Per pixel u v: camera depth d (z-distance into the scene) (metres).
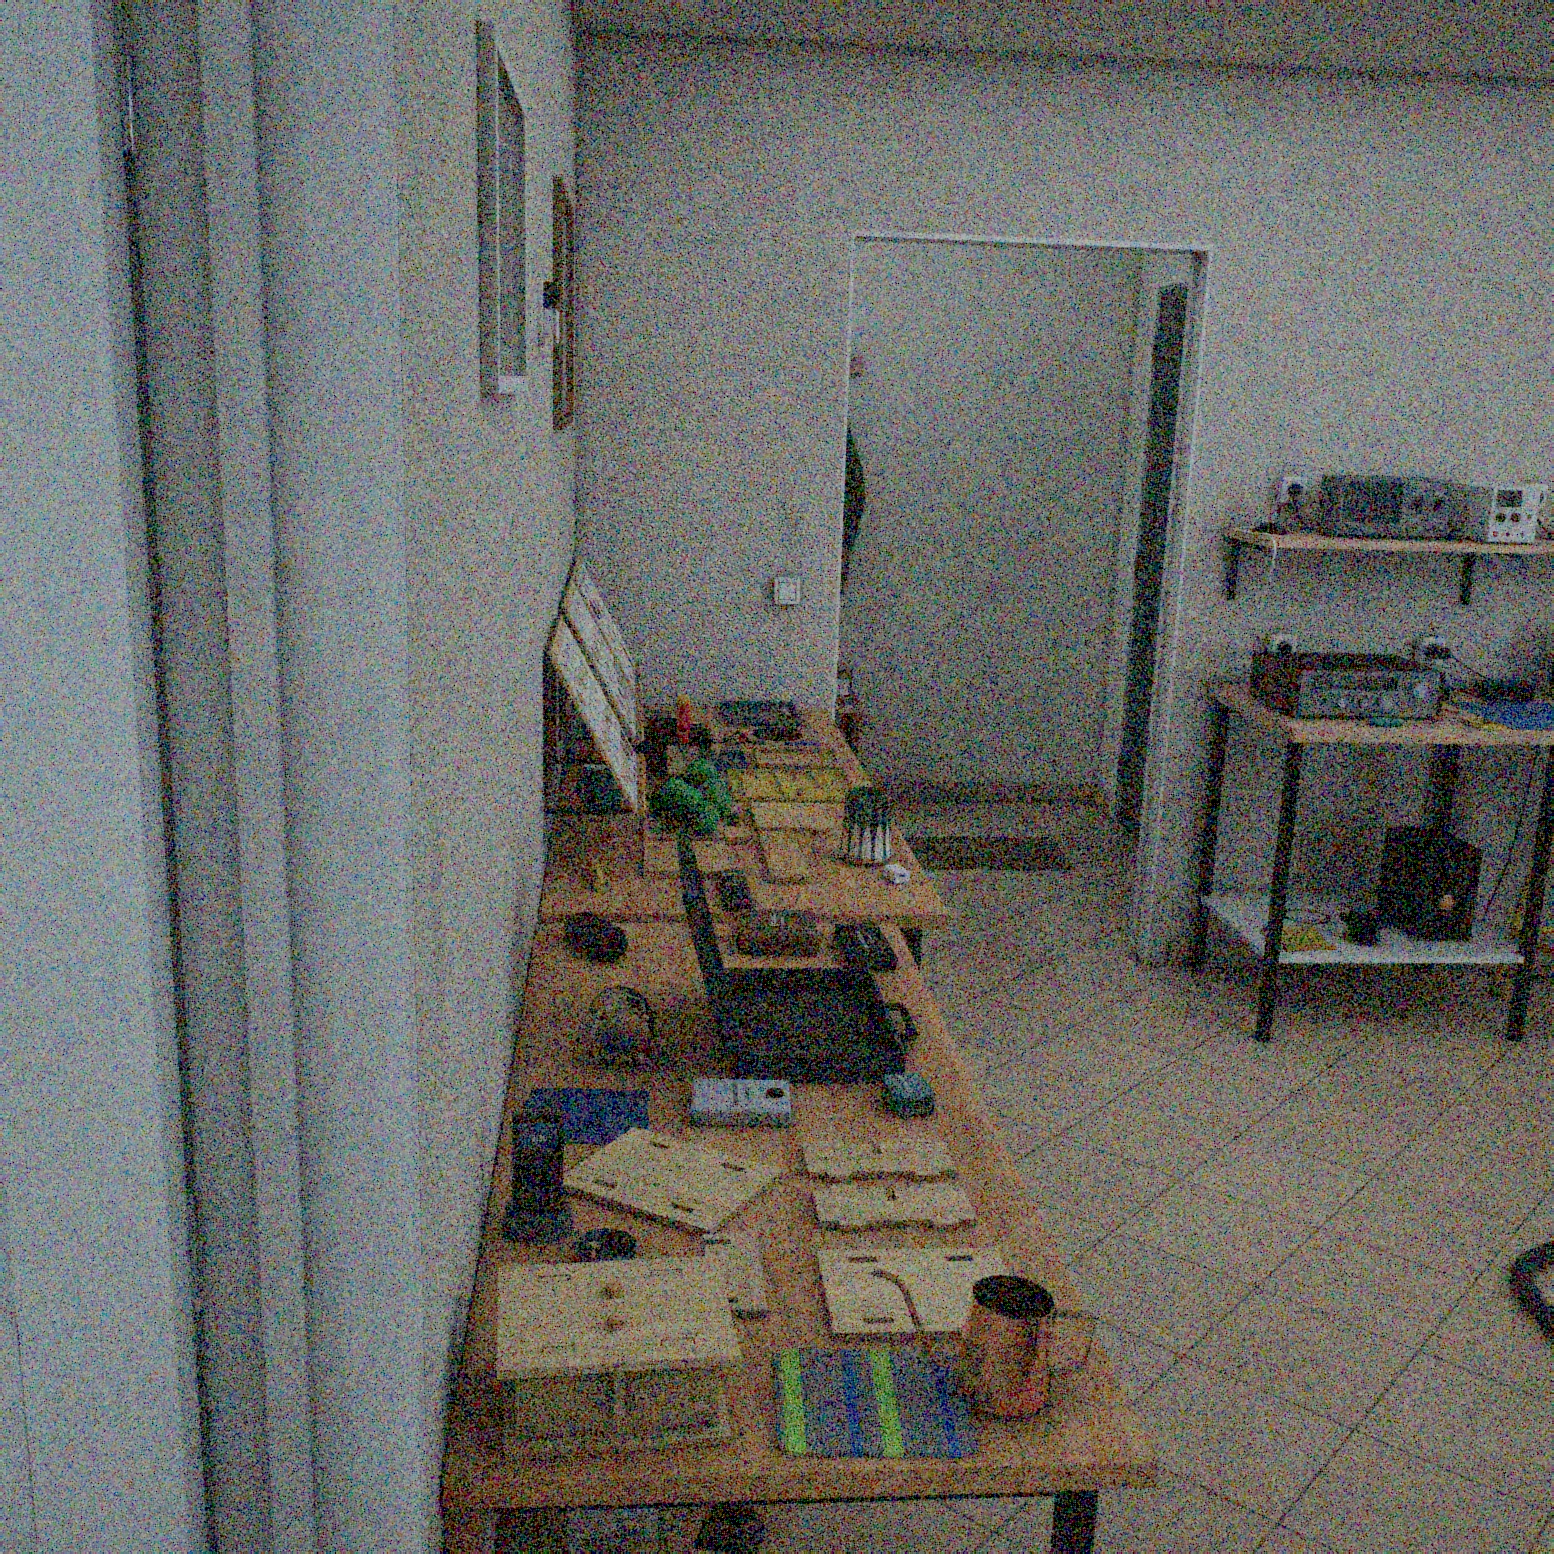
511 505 2.017
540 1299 1.417
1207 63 4.240
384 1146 1.131
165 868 1.062
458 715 1.407
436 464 1.228
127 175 0.973
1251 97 4.270
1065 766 6.717
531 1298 1.418
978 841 6.100
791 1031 2.233
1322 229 4.369
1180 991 4.647
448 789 1.333
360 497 1.024
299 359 1.001
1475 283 4.439
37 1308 1.093
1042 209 4.293
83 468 0.963
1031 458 6.397
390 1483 1.196
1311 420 4.491
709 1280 1.456
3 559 0.973
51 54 0.908
